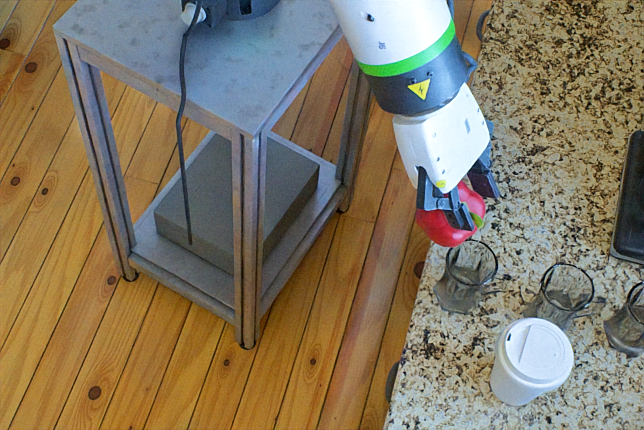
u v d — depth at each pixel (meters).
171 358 2.235
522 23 1.580
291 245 2.223
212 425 2.168
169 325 2.271
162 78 1.504
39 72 2.580
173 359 2.233
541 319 1.196
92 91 1.665
